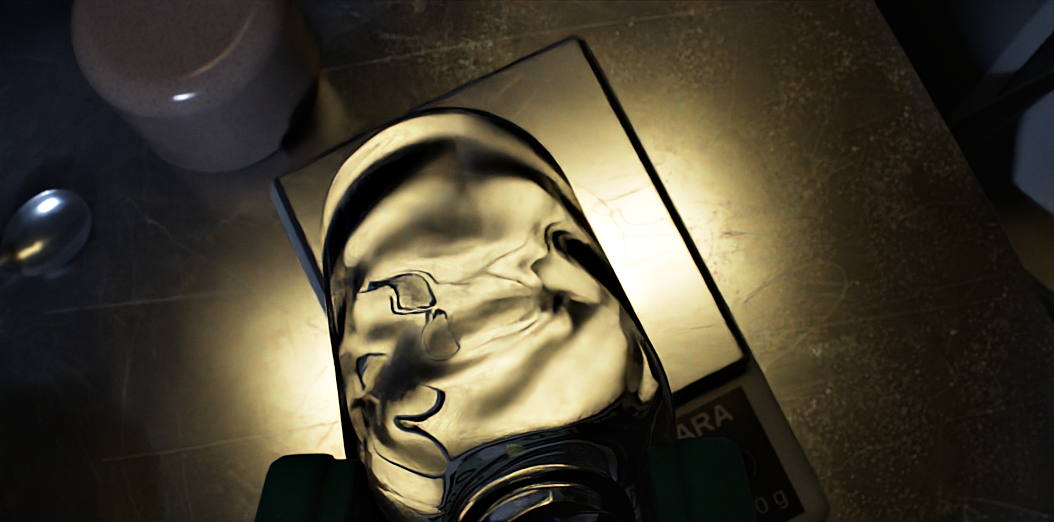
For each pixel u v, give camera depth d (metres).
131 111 0.457
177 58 0.451
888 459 0.495
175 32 0.453
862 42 0.531
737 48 0.532
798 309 0.509
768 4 0.535
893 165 0.520
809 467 0.474
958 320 0.506
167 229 0.521
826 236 0.514
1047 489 0.491
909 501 0.491
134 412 0.505
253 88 0.465
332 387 0.506
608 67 0.531
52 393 0.507
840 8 0.535
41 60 0.538
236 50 0.451
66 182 0.526
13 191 0.526
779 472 0.471
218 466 0.500
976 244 0.512
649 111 0.527
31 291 0.516
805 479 0.471
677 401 0.478
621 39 0.533
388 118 0.528
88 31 0.454
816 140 0.523
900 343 0.505
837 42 0.531
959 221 0.514
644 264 0.477
